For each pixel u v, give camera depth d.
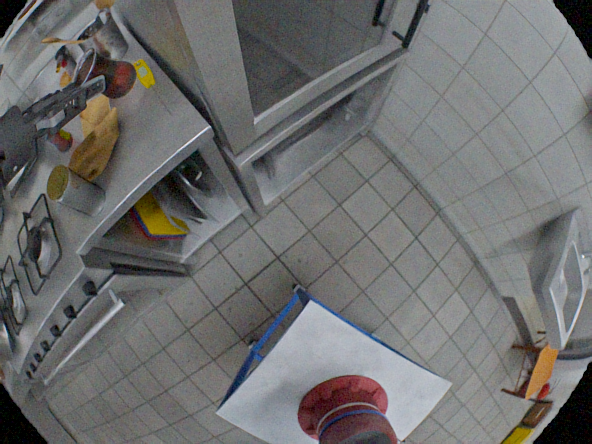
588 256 0.417
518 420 0.932
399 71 0.984
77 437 0.890
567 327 0.429
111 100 0.538
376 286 1.314
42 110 0.162
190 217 1.032
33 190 0.510
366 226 1.382
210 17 0.276
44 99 0.183
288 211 1.398
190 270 1.328
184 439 1.075
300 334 0.537
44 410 0.794
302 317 0.545
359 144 1.486
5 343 0.309
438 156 1.155
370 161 1.463
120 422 1.060
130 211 0.920
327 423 0.379
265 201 1.234
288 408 0.494
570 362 0.562
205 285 1.312
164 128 0.514
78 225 0.467
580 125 0.328
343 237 1.370
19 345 0.386
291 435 0.474
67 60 0.448
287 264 1.339
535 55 0.369
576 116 0.331
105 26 0.431
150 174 0.492
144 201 0.998
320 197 1.415
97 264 0.531
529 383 0.792
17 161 0.144
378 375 0.512
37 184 0.513
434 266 1.333
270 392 0.504
